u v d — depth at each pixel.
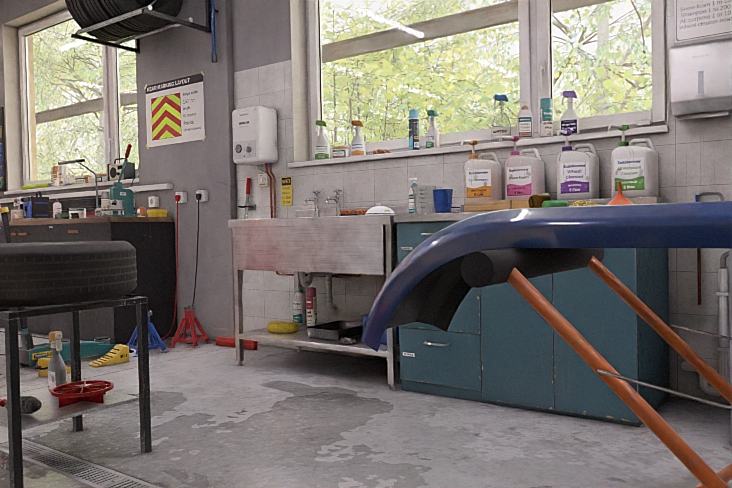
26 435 2.726
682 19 3.034
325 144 4.371
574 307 2.791
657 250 2.926
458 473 2.212
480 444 2.499
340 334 3.700
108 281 2.289
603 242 1.052
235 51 4.809
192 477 2.225
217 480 2.194
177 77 5.118
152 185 5.260
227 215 4.830
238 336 4.010
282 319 4.617
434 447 2.476
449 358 3.160
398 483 2.137
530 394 2.921
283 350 4.505
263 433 2.688
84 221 4.919
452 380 3.154
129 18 4.659
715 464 2.245
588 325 2.758
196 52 4.975
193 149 5.033
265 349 4.556
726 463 2.252
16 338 2.090
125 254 2.380
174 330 5.191
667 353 3.085
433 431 2.668
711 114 2.911
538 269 1.194
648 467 2.231
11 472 2.092
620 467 2.236
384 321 1.336
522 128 3.529
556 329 1.052
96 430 2.775
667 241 0.996
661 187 3.115
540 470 2.224
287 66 4.509
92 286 2.234
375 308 1.348
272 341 3.839
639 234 1.019
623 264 2.666
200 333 5.056
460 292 1.567
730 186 2.944
